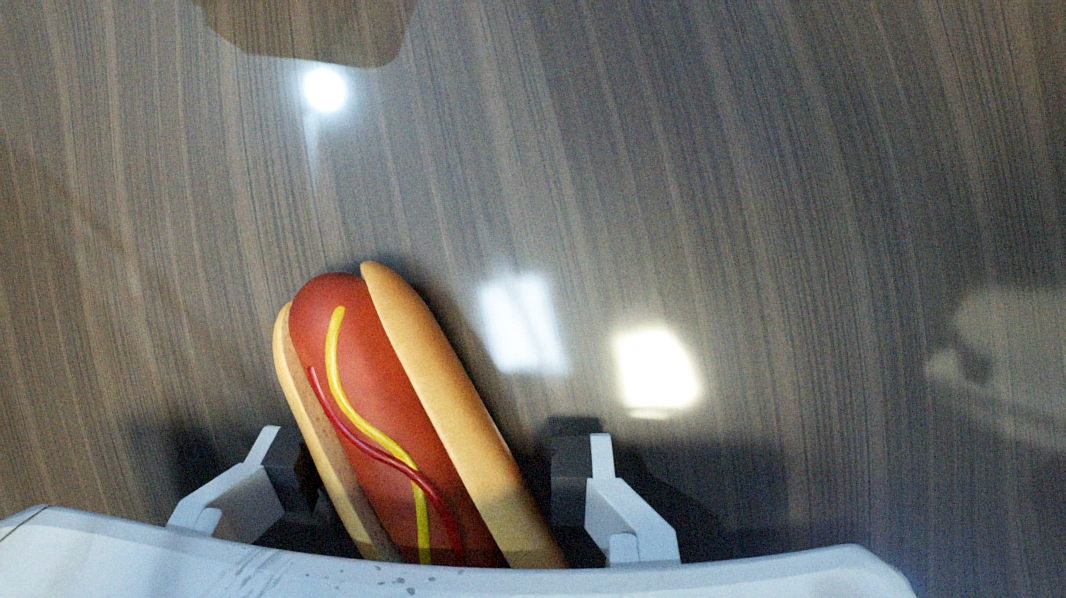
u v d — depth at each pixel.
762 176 0.141
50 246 0.163
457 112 0.147
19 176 0.163
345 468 0.127
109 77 0.157
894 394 0.140
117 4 0.155
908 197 0.137
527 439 0.150
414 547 0.123
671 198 0.143
